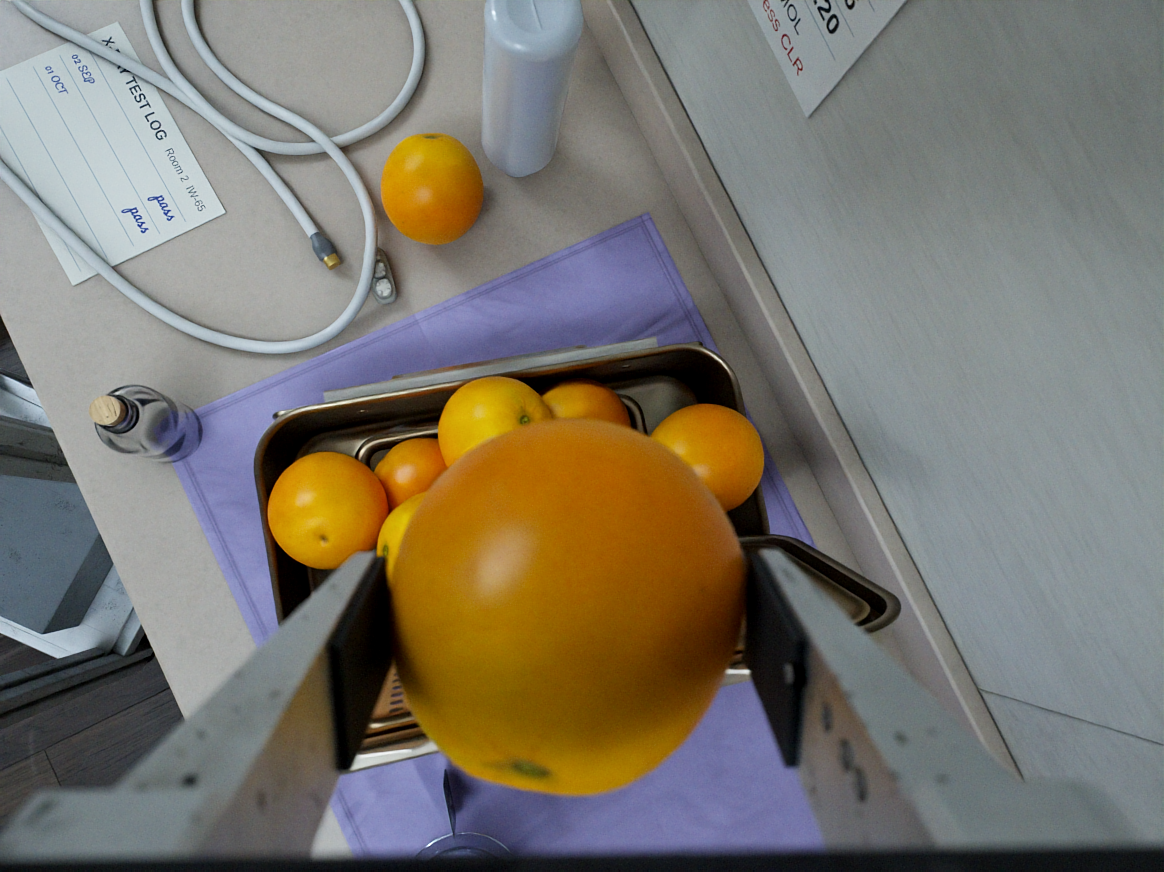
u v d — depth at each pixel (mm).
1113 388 325
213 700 105
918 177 374
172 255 546
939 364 420
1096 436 344
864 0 354
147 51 559
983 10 303
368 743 317
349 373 551
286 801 103
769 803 554
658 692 129
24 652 1289
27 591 1070
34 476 724
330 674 123
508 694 125
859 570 581
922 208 381
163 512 527
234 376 542
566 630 124
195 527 528
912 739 97
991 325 373
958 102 333
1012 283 349
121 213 543
